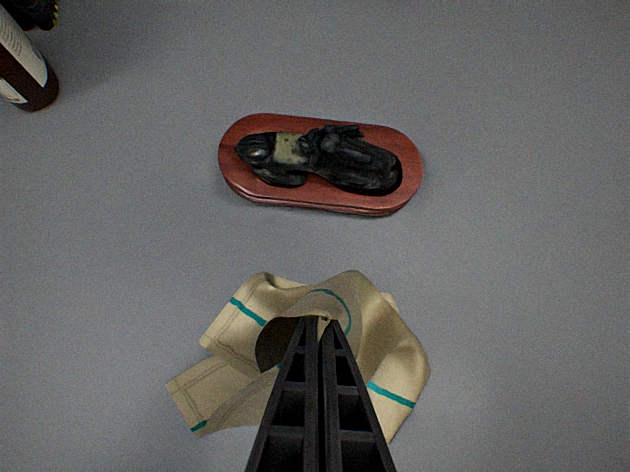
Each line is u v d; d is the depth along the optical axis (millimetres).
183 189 356
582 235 361
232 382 322
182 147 364
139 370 323
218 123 371
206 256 345
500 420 325
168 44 386
